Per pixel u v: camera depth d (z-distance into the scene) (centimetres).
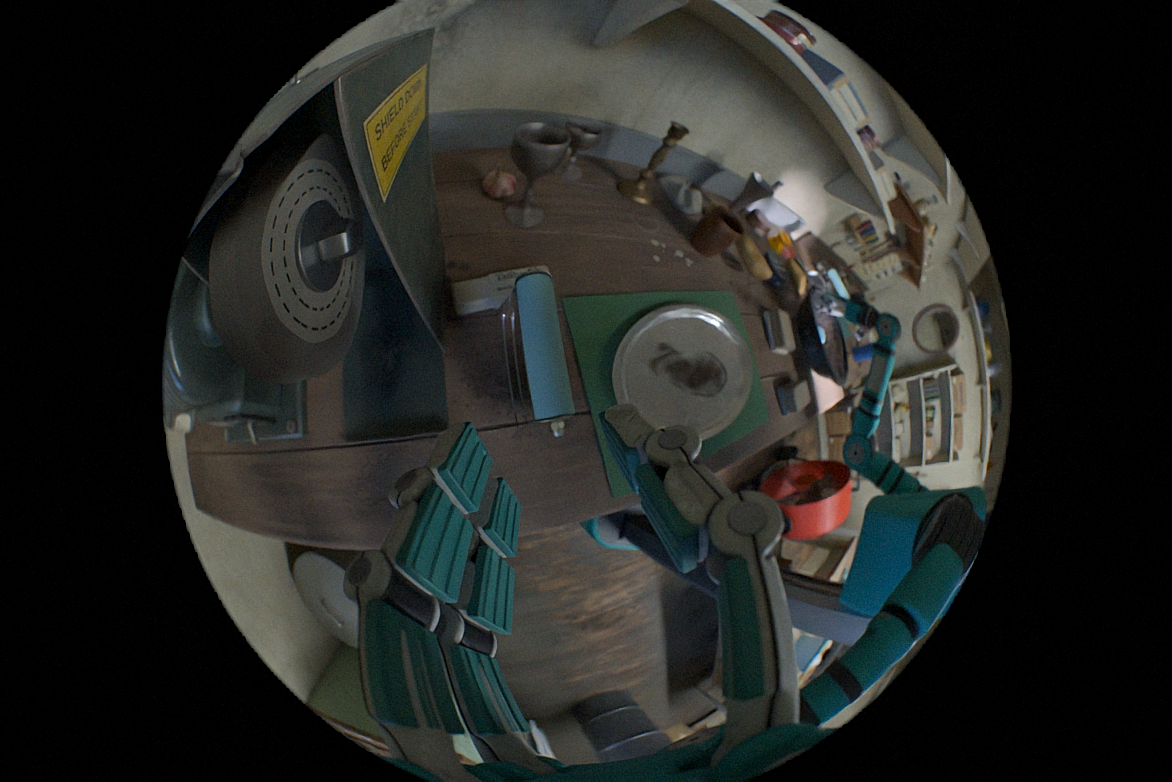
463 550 5.2
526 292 19.1
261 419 12.9
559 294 34.6
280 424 16.9
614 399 34.0
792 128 27.6
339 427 22.3
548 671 90.6
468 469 7.1
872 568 14.4
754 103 24.6
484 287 28.5
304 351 8.5
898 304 113.4
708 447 37.8
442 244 26.1
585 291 35.9
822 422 202.7
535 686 84.6
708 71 19.7
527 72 21.1
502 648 88.0
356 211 12.2
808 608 23.9
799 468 145.7
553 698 84.1
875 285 121.0
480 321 30.5
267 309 5.0
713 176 49.3
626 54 18.5
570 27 12.1
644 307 38.2
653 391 35.9
